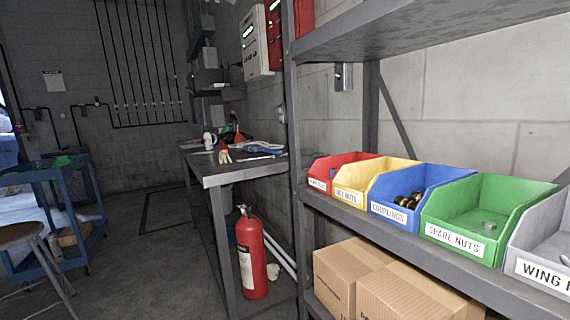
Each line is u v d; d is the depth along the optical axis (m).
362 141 0.794
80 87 3.414
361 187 0.626
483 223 0.391
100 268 1.857
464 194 0.431
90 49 3.379
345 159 0.730
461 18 0.380
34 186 3.385
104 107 3.591
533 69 0.430
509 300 0.266
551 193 0.347
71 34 3.252
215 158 1.136
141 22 3.586
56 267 1.455
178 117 4.083
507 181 0.417
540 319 0.243
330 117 0.981
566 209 0.356
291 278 1.243
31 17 3.035
